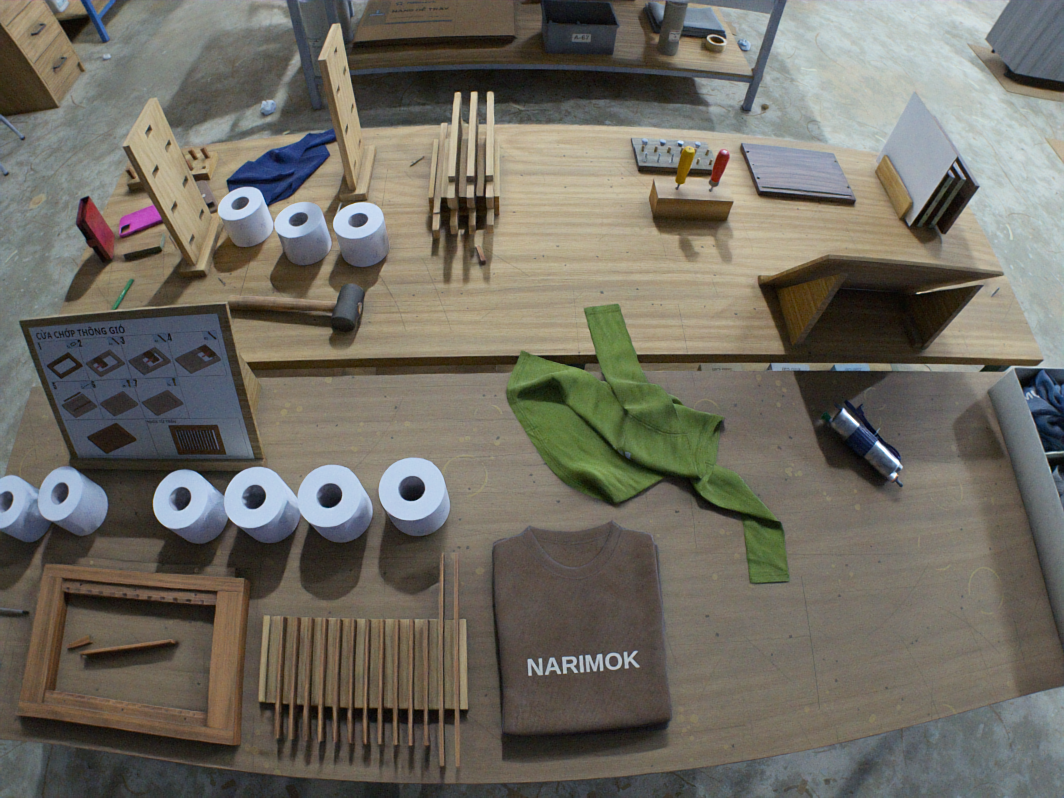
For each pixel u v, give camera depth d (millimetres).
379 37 2732
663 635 980
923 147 1397
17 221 2484
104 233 1334
